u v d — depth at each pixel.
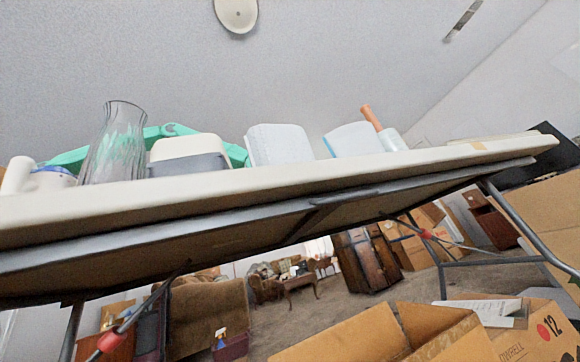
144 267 0.546
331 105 2.586
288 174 0.299
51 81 1.474
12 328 2.124
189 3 1.298
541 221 0.782
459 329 0.424
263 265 4.601
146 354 1.385
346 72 2.169
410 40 2.030
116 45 1.389
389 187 0.421
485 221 2.443
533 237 0.608
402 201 0.815
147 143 0.649
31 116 1.658
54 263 0.233
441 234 2.746
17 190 0.250
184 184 0.251
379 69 2.263
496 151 0.494
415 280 2.218
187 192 0.247
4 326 2.081
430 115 3.389
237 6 1.308
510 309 0.570
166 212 0.259
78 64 1.426
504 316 0.567
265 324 2.331
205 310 1.881
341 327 0.648
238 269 4.970
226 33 1.512
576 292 0.726
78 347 1.541
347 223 0.978
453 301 0.769
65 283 0.456
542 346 0.509
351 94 2.505
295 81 2.087
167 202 0.239
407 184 0.439
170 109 1.969
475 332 0.434
